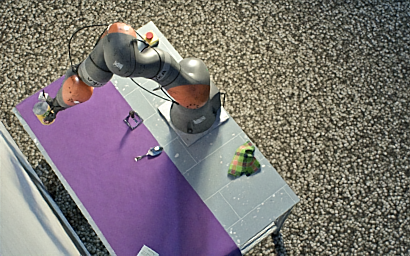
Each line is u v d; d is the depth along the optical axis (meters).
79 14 4.067
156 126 2.968
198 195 2.833
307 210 3.543
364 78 3.868
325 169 3.638
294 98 3.818
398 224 3.507
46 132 2.960
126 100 3.023
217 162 2.895
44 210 2.548
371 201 3.561
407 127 3.737
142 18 4.052
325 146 3.694
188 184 2.853
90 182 2.861
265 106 3.799
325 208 3.547
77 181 2.863
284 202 2.817
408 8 4.065
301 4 4.083
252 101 3.813
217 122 2.958
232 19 4.043
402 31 3.997
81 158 2.907
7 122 3.772
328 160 3.660
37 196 2.677
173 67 2.467
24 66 3.921
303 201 3.564
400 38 3.977
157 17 4.054
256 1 4.095
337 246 3.462
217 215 2.797
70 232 3.135
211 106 2.892
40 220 2.137
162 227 2.776
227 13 4.061
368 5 4.076
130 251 2.736
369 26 4.014
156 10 4.075
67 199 3.580
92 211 2.808
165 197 2.830
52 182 3.621
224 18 4.046
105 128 2.965
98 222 2.788
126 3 4.098
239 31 4.007
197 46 3.967
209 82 2.611
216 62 3.920
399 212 3.534
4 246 1.190
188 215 2.797
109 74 2.440
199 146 2.927
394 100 3.807
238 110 3.790
